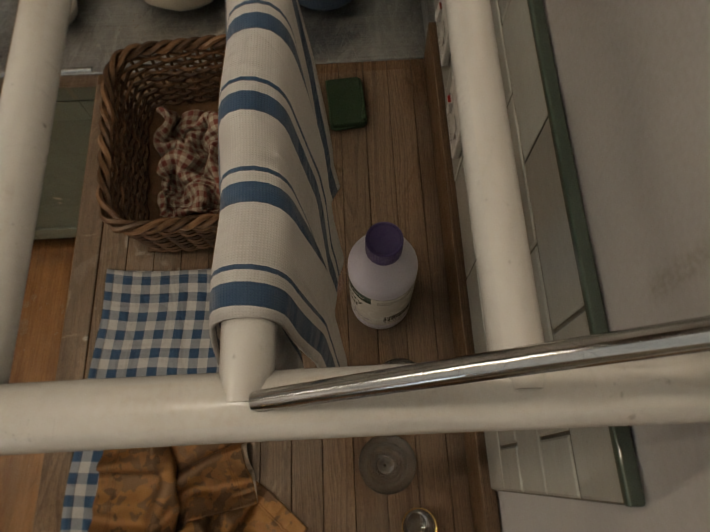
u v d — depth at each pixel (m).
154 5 1.048
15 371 1.773
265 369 0.212
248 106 0.247
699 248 0.269
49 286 1.869
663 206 0.298
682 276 0.284
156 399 0.207
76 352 0.871
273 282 0.224
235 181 0.236
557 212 0.425
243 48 0.257
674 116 0.284
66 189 1.530
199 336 0.873
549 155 0.437
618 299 0.354
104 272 0.915
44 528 0.786
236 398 0.205
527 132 0.490
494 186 0.232
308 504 0.788
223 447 0.811
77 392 0.210
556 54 0.440
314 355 0.288
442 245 0.919
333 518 0.782
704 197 0.263
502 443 0.635
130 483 0.799
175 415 0.205
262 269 0.222
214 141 0.937
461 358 0.160
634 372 0.207
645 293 0.321
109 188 0.824
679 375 0.206
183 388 0.209
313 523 0.780
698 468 0.279
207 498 0.781
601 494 0.372
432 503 0.786
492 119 0.244
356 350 0.862
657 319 0.309
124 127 0.907
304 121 0.298
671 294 0.294
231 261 0.222
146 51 0.906
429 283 0.897
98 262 0.923
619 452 0.338
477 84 0.251
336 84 1.011
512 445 0.600
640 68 0.315
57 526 0.786
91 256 0.926
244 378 0.207
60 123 1.256
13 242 0.233
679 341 0.129
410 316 0.879
